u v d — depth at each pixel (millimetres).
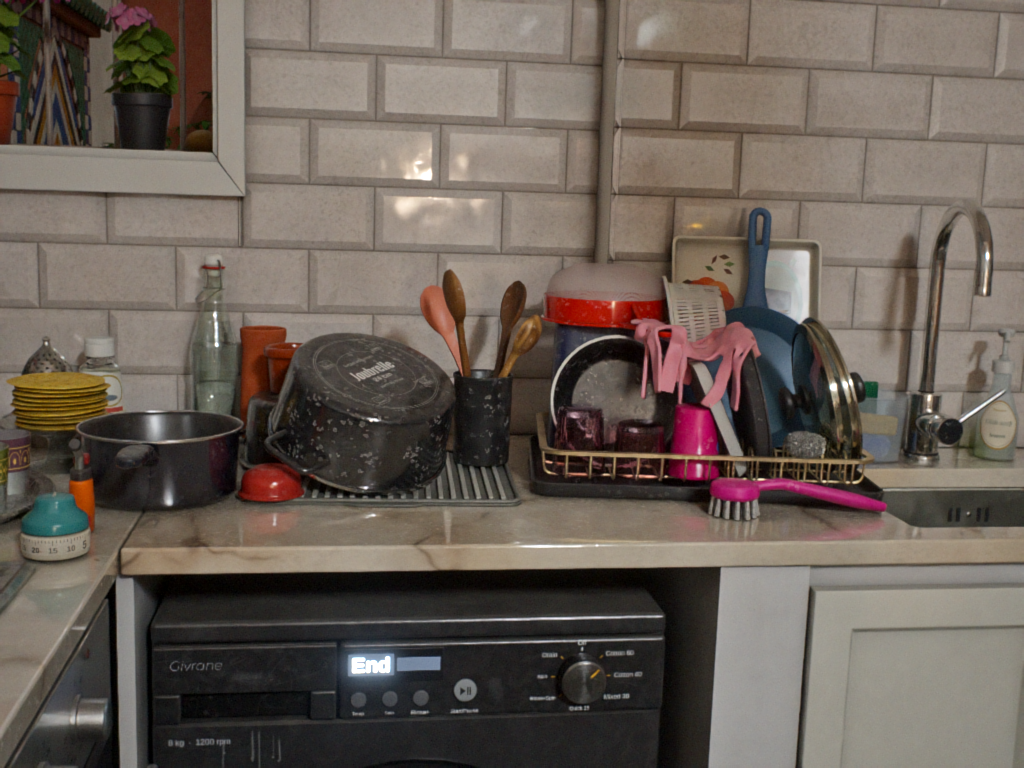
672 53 1736
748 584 1347
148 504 1364
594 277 1607
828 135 1797
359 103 1779
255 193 1778
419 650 1343
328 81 1767
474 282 1848
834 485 1592
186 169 1739
